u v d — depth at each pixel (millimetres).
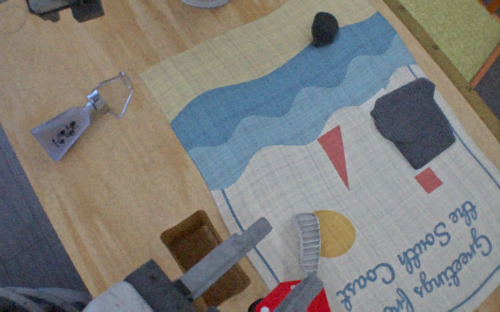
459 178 774
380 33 850
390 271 723
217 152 767
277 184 757
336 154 776
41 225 1605
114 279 702
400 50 841
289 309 302
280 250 726
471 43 1327
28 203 1625
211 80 804
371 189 761
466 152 788
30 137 762
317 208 748
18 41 815
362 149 781
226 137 776
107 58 811
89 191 740
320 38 803
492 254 737
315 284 327
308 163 770
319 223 741
